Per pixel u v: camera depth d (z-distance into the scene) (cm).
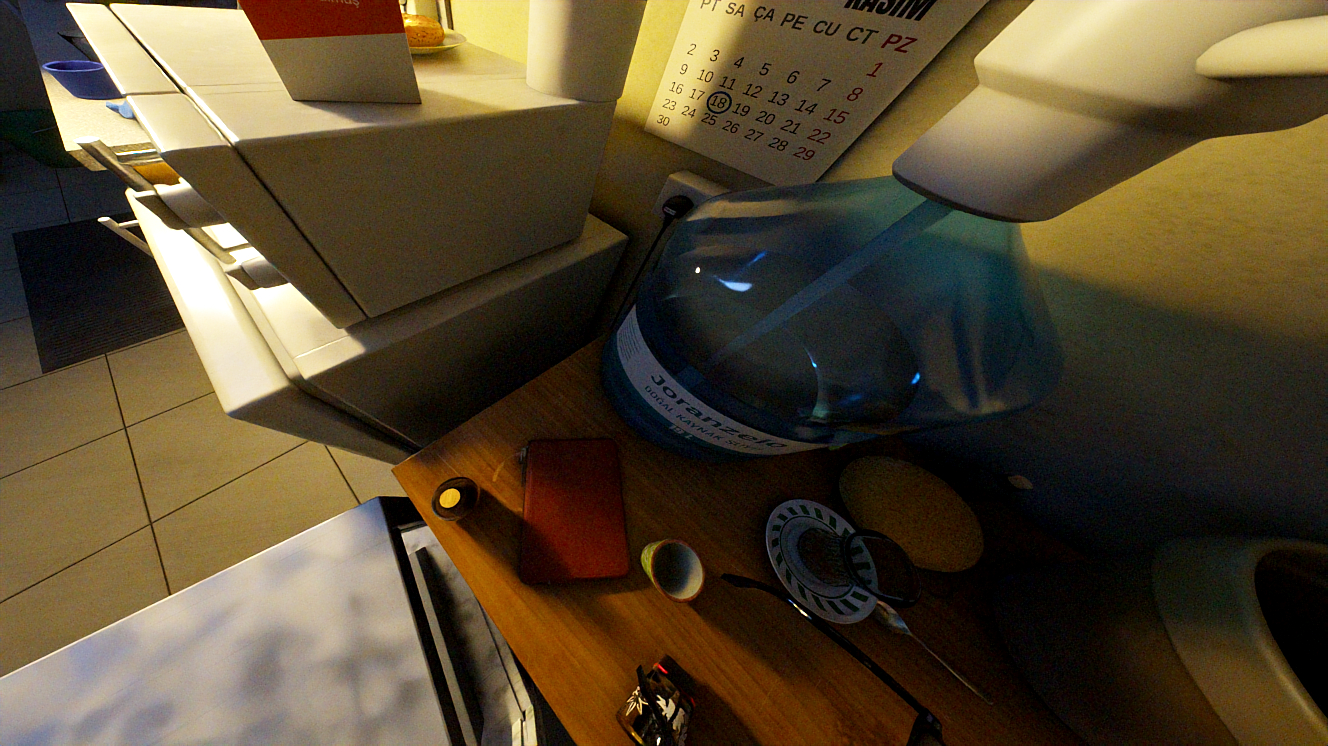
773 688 28.9
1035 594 32.0
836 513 38.3
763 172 41.3
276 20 21.1
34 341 104.7
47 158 161.3
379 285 35.5
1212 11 10.3
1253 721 19.5
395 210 29.8
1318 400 24.6
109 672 26.5
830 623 32.5
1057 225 28.2
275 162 21.5
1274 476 27.9
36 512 77.2
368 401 45.0
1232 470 29.3
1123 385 30.9
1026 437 38.5
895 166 19.8
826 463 43.9
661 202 49.7
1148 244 25.7
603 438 41.4
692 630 30.8
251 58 30.5
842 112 33.1
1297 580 27.1
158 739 24.7
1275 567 27.2
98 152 25.0
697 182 46.0
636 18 30.4
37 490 80.0
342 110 24.9
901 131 31.4
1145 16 11.1
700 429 30.6
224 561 75.6
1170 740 22.7
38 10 90.2
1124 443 33.1
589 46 30.5
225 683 26.9
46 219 141.2
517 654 28.4
